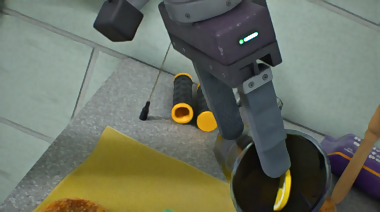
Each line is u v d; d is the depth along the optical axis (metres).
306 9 0.901
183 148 0.740
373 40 0.904
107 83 0.838
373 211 0.777
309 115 0.971
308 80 0.947
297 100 0.964
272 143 0.444
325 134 0.981
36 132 1.063
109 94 0.806
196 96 0.922
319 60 0.931
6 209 0.497
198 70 0.492
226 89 0.510
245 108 0.430
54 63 0.999
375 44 0.907
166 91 0.894
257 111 0.425
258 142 0.444
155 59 0.970
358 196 0.804
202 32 0.397
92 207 0.492
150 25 0.948
